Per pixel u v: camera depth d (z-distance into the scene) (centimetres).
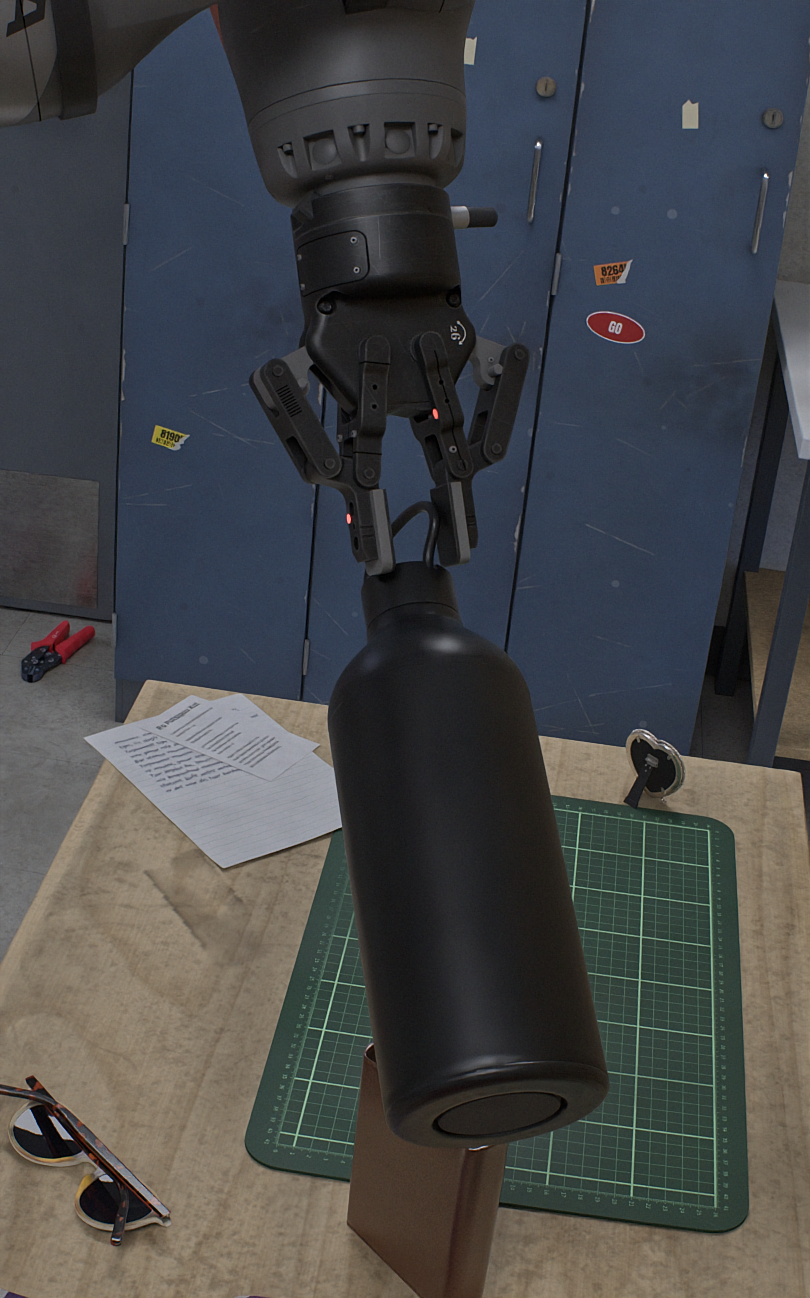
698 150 243.6
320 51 79.5
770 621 299.6
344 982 120.2
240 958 121.8
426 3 78.8
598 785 145.2
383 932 74.3
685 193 246.7
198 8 73.2
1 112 73.2
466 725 77.4
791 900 133.4
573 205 249.5
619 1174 106.4
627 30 237.1
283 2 79.3
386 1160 95.9
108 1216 99.2
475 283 256.6
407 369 83.8
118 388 308.3
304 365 82.6
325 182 82.0
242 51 82.0
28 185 293.1
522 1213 103.2
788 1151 109.5
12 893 257.1
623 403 262.3
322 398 267.7
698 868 135.7
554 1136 108.9
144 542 282.5
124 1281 95.8
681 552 272.1
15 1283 94.7
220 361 266.9
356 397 82.9
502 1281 98.4
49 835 270.6
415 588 83.8
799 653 290.4
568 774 146.3
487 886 73.4
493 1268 99.2
